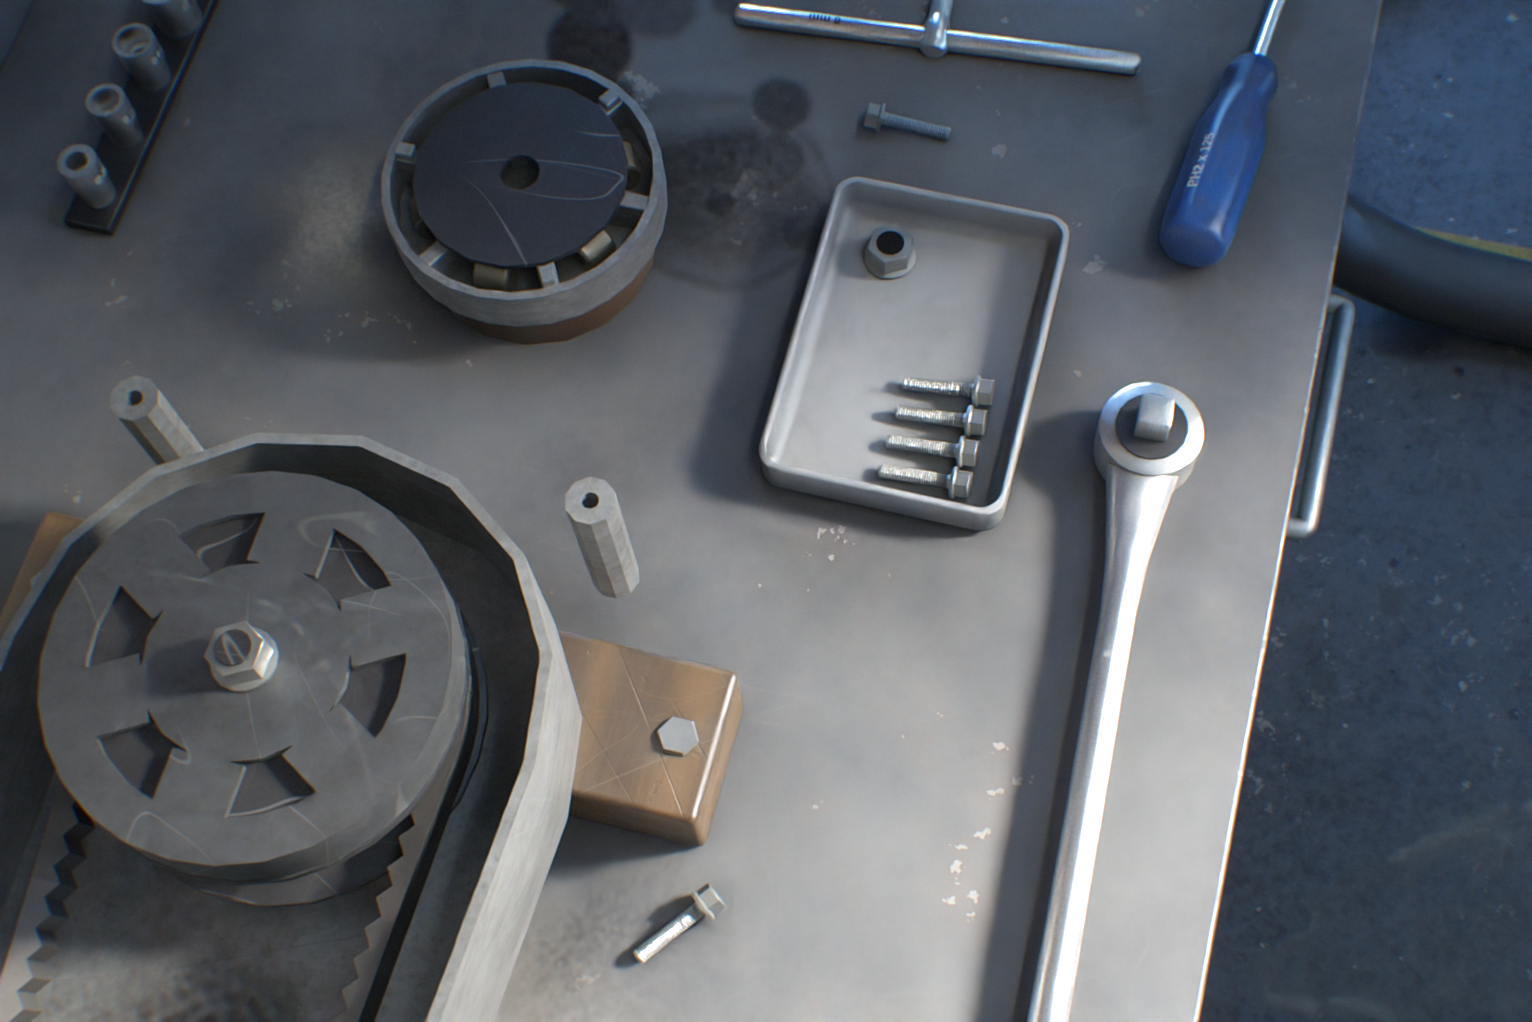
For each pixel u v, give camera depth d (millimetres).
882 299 822
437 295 795
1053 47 860
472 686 666
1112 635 741
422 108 811
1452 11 1924
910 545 782
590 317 817
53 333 837
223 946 682
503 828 630
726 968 721
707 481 797
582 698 721
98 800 612
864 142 856
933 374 808
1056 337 815
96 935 685
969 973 716
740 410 809
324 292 839
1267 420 796
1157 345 811
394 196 804
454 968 613
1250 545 776
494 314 787
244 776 617
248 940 682
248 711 621
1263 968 1577
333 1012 671
